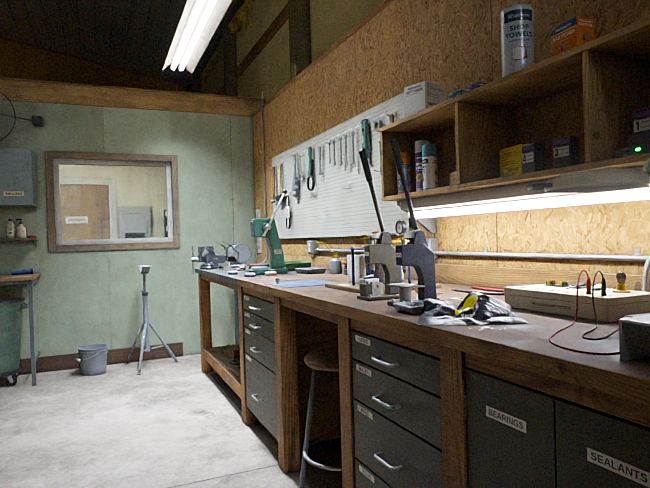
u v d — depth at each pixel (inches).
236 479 96.30
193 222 203.70
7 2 285.74
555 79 65.85
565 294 54.84
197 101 203.98
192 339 203.73
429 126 92.44
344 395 72.16
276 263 135.96
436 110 80.64
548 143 74.11
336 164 137.27
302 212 161.34
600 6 65.65
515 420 42.58
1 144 177.29
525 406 41.55
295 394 98.83
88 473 100.51
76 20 296.38
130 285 194.39
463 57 90.47
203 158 205.16
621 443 33.84
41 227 182.34
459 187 75.45
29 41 340.10
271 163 191.81
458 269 92.52
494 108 78.17
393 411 60.62
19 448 113.88
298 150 162.61
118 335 192.76
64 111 185.11
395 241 85.34
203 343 174.90
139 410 137.77
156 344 198.25
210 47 291.28
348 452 71.61
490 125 77.87
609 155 56.57
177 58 170.73
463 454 48.52
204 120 205.24
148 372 178.05
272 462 103.23
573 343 41.69
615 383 32.91
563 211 72.13
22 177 170.43
